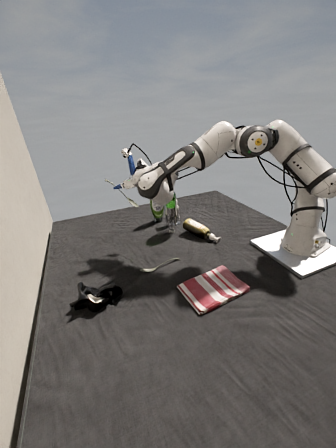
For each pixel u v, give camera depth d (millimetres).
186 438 464
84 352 644
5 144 1017
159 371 587
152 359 616
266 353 615
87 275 956
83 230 1338
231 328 691
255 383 550
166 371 586
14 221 903
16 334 696
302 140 786
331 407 499
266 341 647
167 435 470
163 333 687
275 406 506
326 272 899
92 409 518
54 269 1006
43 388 564
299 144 780
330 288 820
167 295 829
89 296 818
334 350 613
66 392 553
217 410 504
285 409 500
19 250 883
